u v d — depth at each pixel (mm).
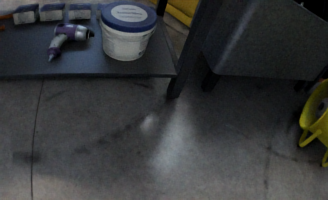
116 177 652
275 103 1154
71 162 634
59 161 620
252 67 913
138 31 676
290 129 1044
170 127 848
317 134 832
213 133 886
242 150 865
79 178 607
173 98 947
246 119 997
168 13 1508
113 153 707
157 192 656
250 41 768
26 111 690
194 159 779
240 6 681
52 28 807
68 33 741
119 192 620
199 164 770
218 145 851
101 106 821
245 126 964
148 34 741
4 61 608
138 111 857
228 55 813
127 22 668
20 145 593
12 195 467
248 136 928
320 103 931
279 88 1275
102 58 764
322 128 801
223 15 794
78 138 701
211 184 725
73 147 673
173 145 797
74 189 576
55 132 684
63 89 817
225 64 854
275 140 957
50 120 707
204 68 1169
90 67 718
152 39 929
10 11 824
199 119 917
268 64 921
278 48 837
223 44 808
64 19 872
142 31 686
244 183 757
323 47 900
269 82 1281
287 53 881
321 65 1055
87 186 599
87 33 774
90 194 584
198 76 1108
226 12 771
